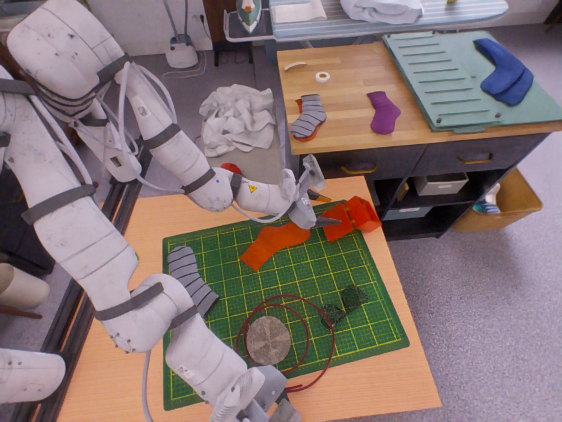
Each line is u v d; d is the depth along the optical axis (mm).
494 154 1012
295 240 809
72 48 331
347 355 654
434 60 1057
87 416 611
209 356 381
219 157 1148
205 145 1188
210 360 381
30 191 305
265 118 1183
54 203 296
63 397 624
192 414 606
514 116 902
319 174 588
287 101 1006
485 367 1288
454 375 1276
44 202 292
